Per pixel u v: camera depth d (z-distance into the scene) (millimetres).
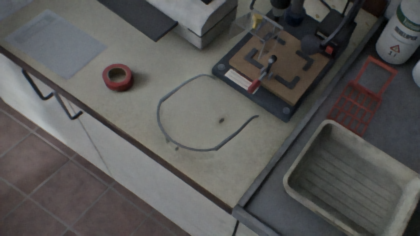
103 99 763
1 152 1587
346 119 838
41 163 1591
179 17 802
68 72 776
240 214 700
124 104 766
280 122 807
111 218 1540
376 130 839
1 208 1496
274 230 705
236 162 751
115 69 781
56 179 1572
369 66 915
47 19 822
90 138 1201
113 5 810
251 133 785
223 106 801
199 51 853
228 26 897
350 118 841
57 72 772
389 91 892
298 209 730
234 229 1019
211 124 778
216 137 768
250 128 789
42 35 803
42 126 1516
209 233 1237
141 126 751
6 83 1274
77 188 1569
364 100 865
